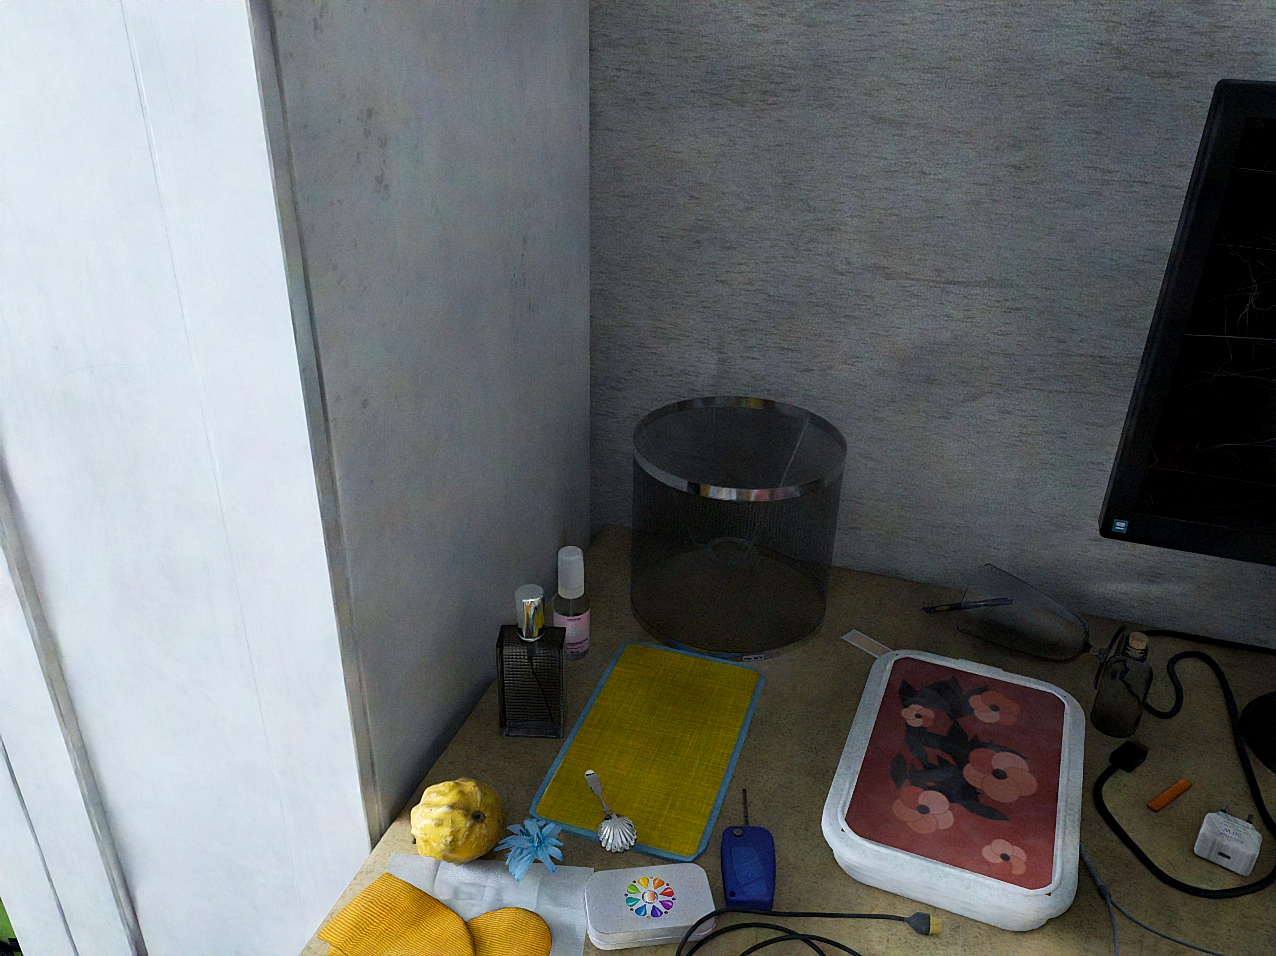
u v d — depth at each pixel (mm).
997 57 923
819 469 1160
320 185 642
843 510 1173
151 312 686
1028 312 1012
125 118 625
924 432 1101
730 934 758
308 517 714
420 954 726
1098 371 1017
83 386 737
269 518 727
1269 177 747
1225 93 731
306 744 827
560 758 907
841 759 860
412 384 794
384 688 835
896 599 1136
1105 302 986
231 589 784
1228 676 1030
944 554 1158
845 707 979
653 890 767
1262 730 945
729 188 1050
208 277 649
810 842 835
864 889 796
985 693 934
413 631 867
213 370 682
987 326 1031
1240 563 1057
